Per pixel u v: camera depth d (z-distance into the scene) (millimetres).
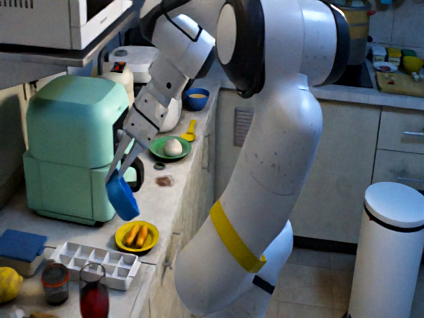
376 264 2332
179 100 2250
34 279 1438
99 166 1580
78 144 1555
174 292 1975
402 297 2356
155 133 1221
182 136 2180
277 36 717
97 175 1576
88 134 1539
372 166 2822
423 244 2329
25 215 1686
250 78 727
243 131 2872
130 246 1567
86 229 1640
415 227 2231
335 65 771
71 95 1601
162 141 2115
